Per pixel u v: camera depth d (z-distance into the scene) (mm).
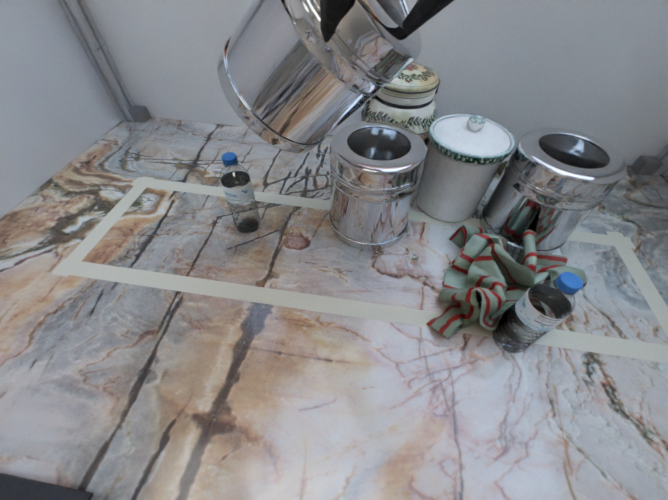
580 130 804
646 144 805
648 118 758
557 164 504
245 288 571
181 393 452
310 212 707
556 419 439
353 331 520
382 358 491
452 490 385
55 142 769
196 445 410
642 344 515
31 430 418
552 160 512
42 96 726
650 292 582
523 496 382
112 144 872
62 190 740
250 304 549
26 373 466
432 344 508
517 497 382
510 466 402
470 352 500
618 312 553
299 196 743
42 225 664
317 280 586
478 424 433
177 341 503
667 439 426
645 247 657
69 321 521
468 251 574
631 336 524
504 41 686
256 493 379
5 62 647
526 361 492
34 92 708
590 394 462
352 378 470
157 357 485
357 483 387
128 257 612
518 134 837
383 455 407
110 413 433
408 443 416
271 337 510
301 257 621
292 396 452
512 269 523
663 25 625
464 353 499
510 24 662
